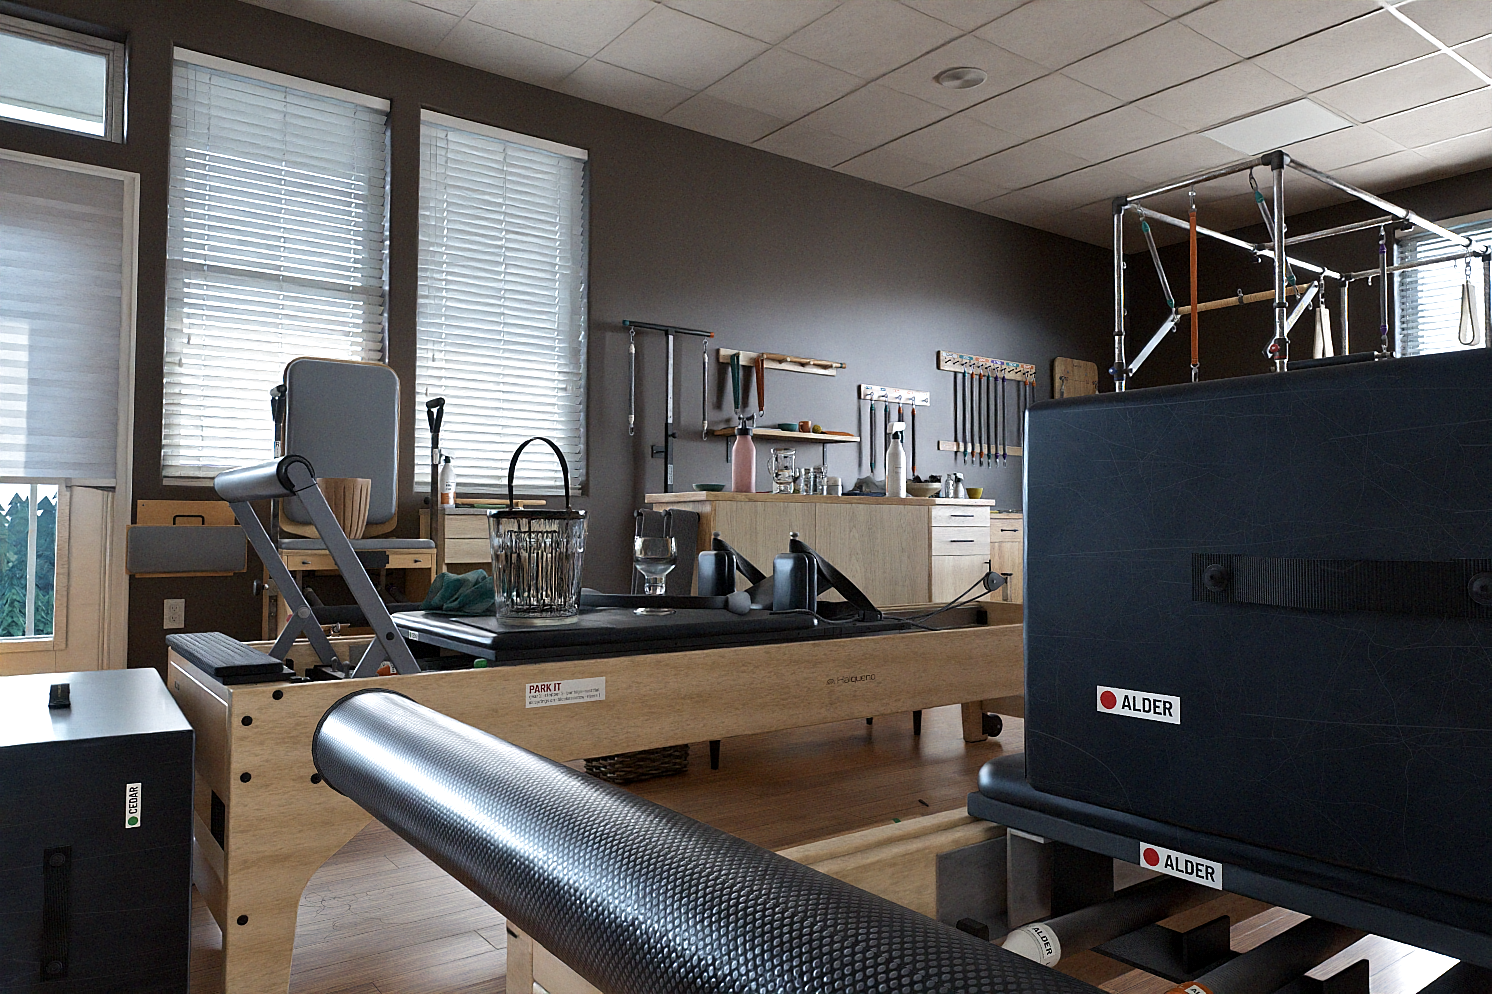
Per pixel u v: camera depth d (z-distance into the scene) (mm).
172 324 4089
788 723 2035
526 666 1704
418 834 368
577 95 5110
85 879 1283
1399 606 497
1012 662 2453
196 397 4129
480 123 4844
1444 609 489
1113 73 4859
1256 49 4614
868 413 6276
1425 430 505
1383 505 519
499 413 4924
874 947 199
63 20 3881
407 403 4572
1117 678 637
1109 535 644
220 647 1706
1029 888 770
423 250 4696
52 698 1536
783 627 2075
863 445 6243
